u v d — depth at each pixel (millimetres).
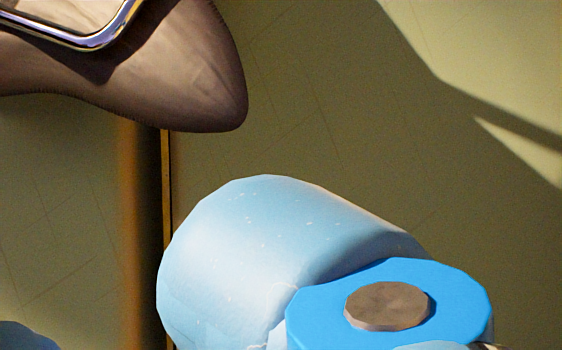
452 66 216
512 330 210
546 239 209
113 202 235
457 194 214
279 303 106
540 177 210
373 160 219
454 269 105
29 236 240
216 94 190
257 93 227
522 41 212
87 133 237
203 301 114
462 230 213
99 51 206
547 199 209
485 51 214
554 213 209
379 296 103
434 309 101
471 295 102
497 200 212
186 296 116
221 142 228
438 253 214
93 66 207
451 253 214
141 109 199
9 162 242
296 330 101
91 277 235
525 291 209
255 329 108
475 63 215
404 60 219
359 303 102
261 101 227
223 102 189
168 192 1007
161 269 120
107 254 234
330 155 222
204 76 192
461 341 97
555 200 209
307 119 224
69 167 238
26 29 211
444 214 215
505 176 212
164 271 120
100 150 236
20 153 242
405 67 218
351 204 118
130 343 232
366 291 103
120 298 233
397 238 110
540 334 208
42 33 209
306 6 225
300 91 224
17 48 218
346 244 108
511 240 211
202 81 192
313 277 106
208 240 115
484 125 213
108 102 205
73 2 212
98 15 208
